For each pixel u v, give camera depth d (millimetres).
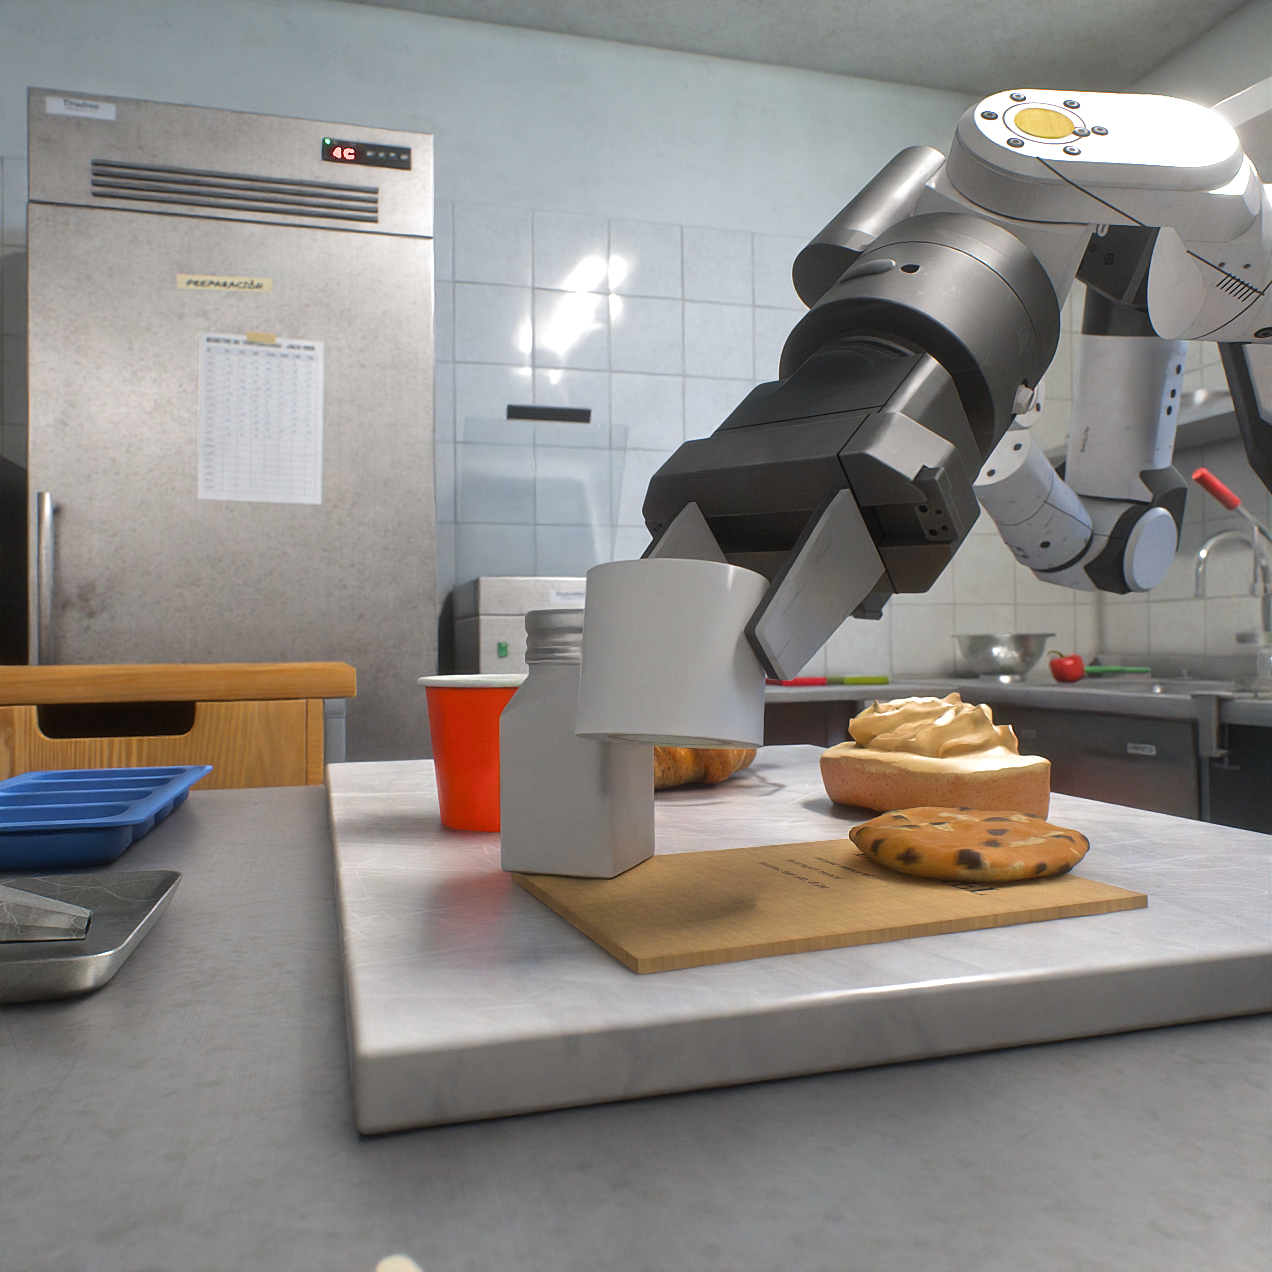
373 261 1988
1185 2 2681
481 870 416
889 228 424
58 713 1591
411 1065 236
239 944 388
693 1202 205
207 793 793
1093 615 3210
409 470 2001
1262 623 2493
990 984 278
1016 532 934
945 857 365
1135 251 886
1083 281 943
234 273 1922
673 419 2860
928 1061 273
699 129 2894
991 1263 184
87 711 1603
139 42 2519
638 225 2840
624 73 2839
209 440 1907
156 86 2528
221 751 1196
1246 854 433
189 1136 235
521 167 2761
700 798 604
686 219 2881
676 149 2875
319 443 1958
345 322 1973
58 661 1838
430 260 2016
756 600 316
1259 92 748
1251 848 445
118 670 1172
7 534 1959
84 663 1849
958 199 429
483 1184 213
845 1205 204
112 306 1867
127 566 1869
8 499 1966
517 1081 242
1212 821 1983
